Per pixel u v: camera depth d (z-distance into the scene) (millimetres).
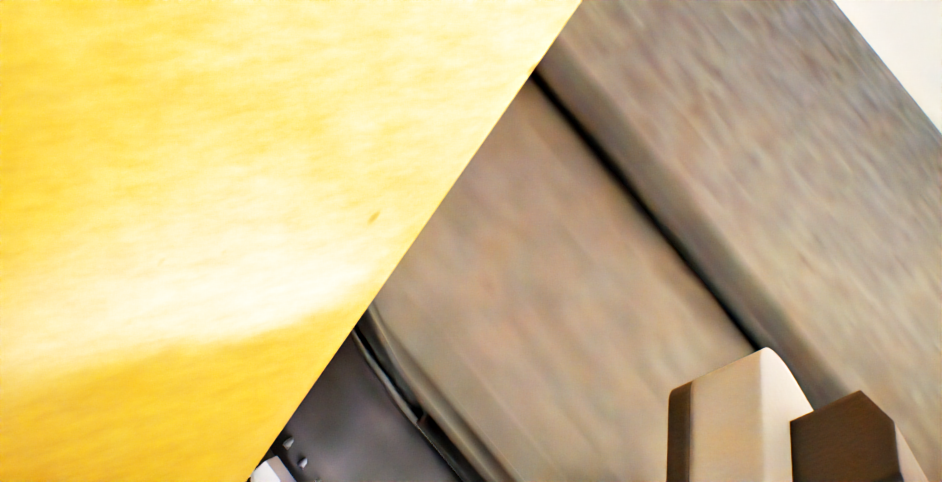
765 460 141
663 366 170
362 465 141
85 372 99
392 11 96
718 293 184
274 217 102
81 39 80
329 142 101
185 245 98
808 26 248
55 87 81
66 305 93
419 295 148
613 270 174
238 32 88
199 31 86
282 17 90
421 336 145
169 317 101
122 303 97
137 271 96
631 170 184
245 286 105
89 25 80
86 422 103
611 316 169
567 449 150
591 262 172
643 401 164
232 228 100
